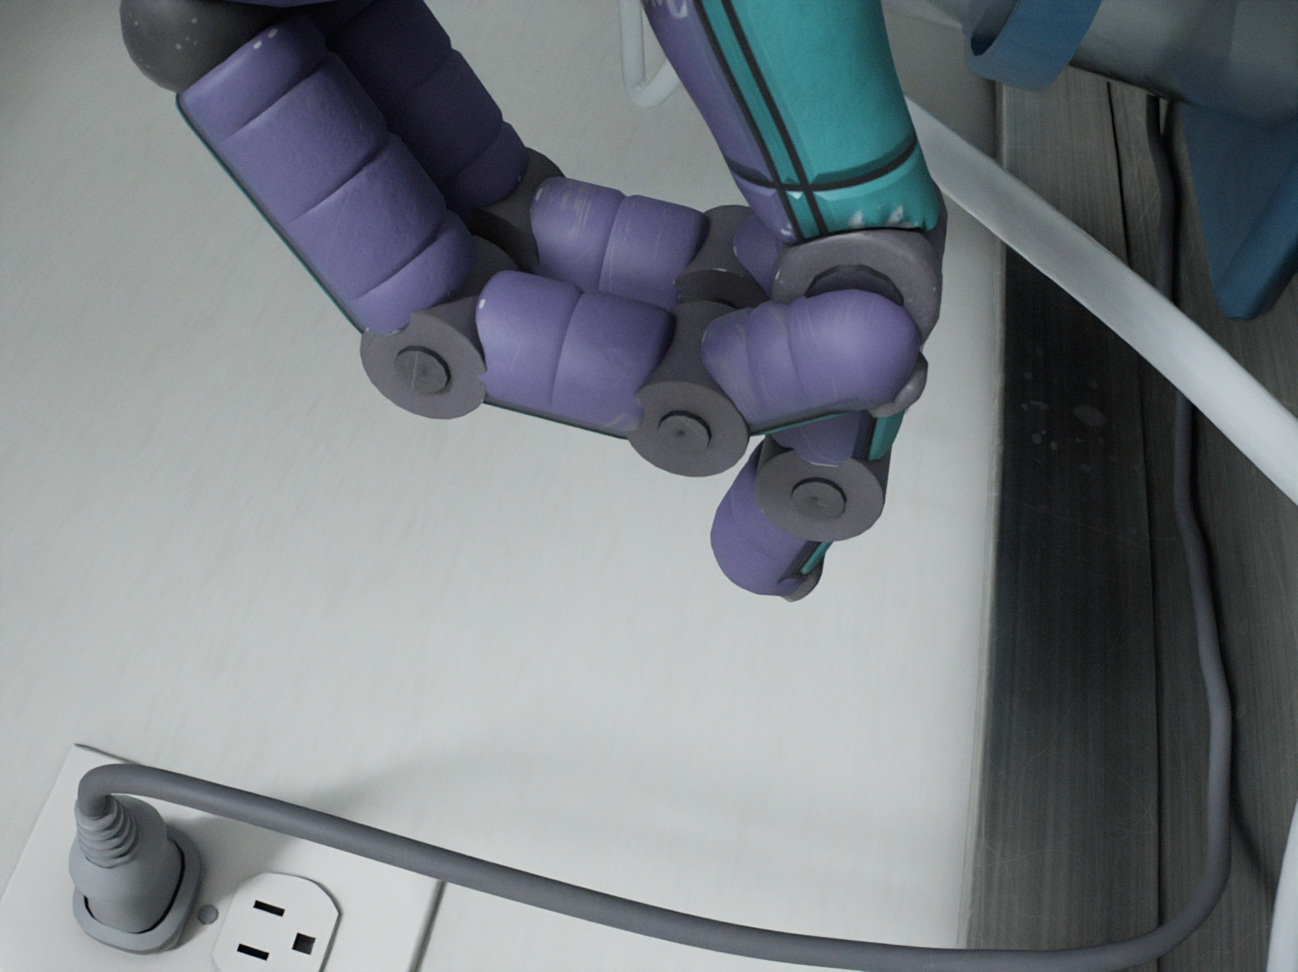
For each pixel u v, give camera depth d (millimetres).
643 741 369
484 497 413
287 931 312
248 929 310
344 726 356
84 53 527
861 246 93
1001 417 447
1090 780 361
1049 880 339
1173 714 369
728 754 371
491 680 373
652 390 100
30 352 419
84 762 331
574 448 431
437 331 100
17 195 465
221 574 379
